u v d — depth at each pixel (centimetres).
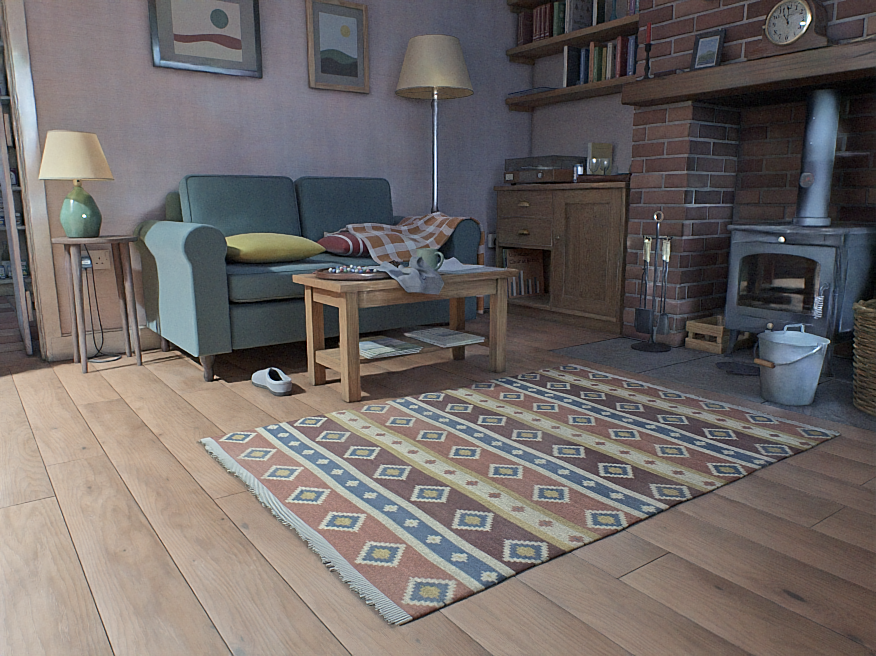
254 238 275.0
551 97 402.8
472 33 407.5
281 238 280.1
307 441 197.1
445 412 223.8
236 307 263.3
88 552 135.9
